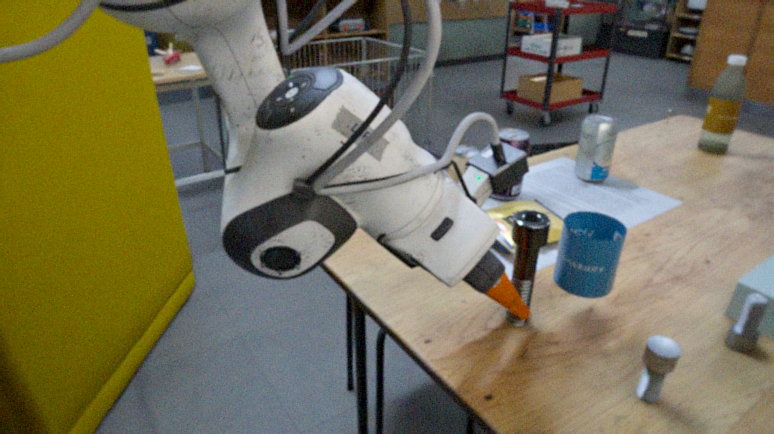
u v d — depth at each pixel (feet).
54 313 3.703
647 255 2.390
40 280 3.557
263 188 1.225
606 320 1.960
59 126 3.712
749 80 13.143
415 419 4.399
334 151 1.153
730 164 3.470
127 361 4.669
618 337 1.871
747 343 1.766
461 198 1.338
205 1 0.904
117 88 4.418
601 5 11.912
